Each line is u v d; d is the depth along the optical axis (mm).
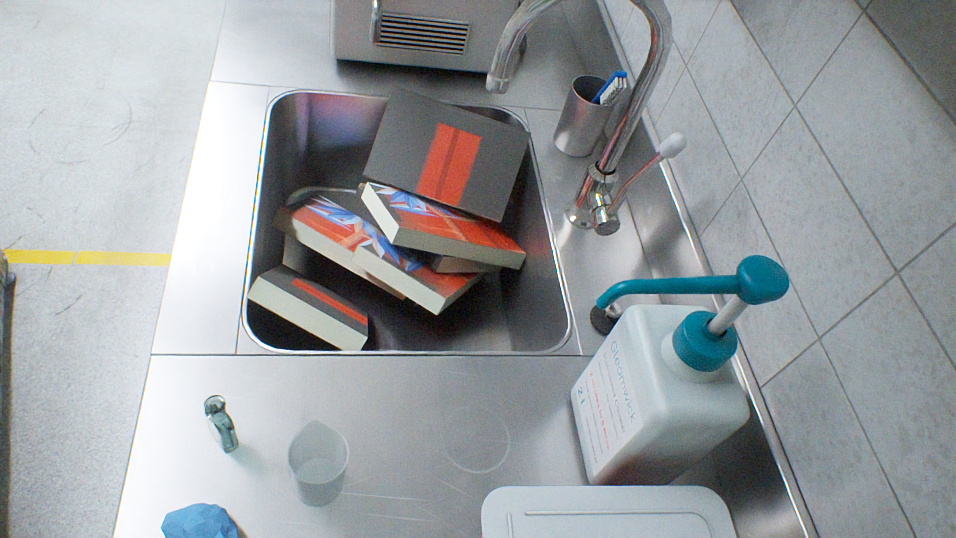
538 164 954
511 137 955
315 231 901
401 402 686
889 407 505
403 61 1001
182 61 2292
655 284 460
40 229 1774
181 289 719
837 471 555
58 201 1840
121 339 1627
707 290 466
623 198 781
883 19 522
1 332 1492
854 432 538
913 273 488
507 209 1059
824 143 581
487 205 954
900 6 506
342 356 707
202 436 627
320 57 1010
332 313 758
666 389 537
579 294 820
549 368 746
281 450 633
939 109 471
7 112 2003
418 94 956
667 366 550
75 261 1735
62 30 2274
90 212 1838
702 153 773
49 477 1406
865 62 538
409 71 1030
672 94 846
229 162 845
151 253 1793
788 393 617
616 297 463
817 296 584
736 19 714
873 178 527
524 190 984
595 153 993
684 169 812
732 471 679
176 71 2255
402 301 994
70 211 1828
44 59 2171
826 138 578
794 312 612
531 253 936
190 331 691
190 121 2124
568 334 780
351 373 696
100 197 1875
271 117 926
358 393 683
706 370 533
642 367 556
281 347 909
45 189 1857
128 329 1646
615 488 562
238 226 785
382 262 853
